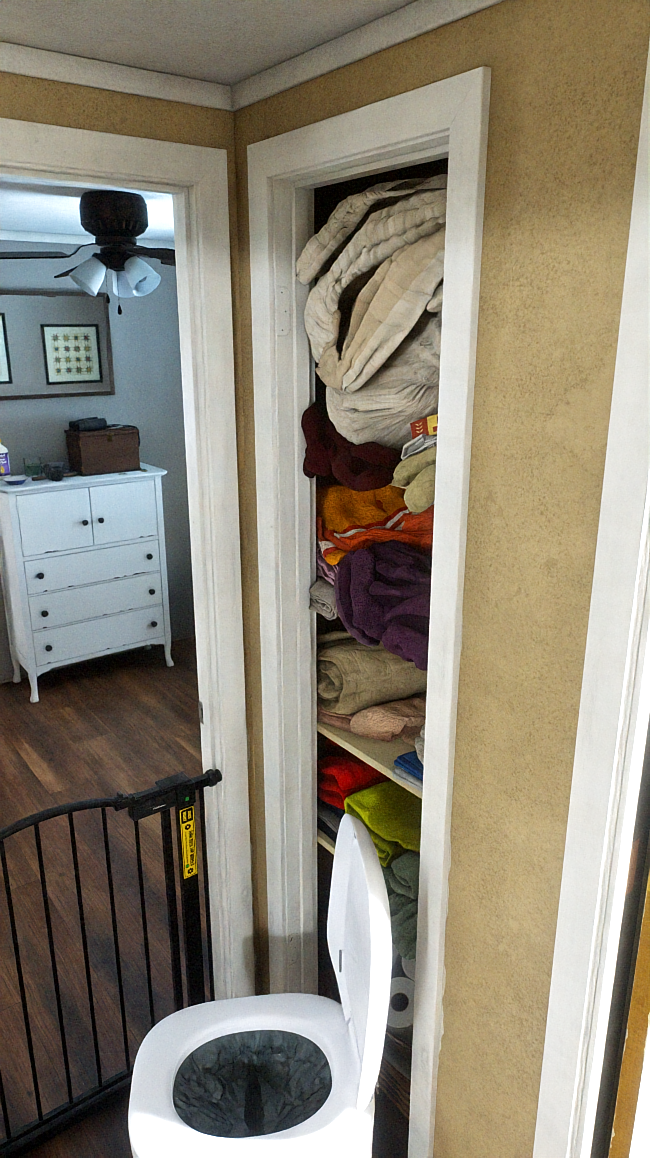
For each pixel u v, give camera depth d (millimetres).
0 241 3670
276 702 1757
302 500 1643
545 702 1150
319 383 1748
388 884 1684
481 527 1189
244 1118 1495
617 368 946
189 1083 1488
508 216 1051
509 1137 1396
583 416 1014
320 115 1312
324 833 1937
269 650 1738
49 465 3965
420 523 1746
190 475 1720
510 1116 1383
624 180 914
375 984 1193
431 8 1078
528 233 1031
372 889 1240
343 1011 1541
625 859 1108
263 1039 1563
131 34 1225
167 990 2237
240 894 1981
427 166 1722
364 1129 1344
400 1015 1839
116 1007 2181
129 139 1392
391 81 1174
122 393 4185
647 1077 1256
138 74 1379
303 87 1334
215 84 1463
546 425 1062
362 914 1401
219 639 1763
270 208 1460
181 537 4598
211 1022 1550
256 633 1800
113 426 4032
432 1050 1510
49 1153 1796
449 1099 1521
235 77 1436
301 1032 1548
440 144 1164
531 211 1021
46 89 1310
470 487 1193
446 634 1271
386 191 1281
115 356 4116
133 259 2714
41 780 3276
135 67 1375
